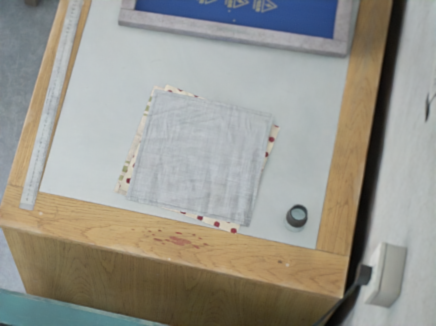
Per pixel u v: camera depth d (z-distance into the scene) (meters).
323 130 2.224
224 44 2.298
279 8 2.326
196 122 2.230
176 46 2.298
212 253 2.133
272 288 2.142
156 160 2.201
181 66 2.281
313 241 2.139
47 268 2.394
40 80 2.274
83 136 2.227
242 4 2.332
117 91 2.263
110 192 2.183
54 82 2.270
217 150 2.207
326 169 2.193
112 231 2.153
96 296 2.529
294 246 2.136
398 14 2.451
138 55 2.292
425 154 1.720
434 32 1.889
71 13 2.328
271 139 2.216
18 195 2.183
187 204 2.167
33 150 2.216
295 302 2.197
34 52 3.290
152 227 2.154
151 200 2.172
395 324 1.665
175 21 2.291
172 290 2.327
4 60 3.282
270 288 2.145
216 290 2.248
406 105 2.034
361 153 2.204
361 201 2.398
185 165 2.196
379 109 2.427
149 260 2.157
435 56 1.812
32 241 2.222
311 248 2.135
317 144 2.213
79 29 2.316
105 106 2.251
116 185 2.187
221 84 2.265
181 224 2.156
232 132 2.221
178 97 2.251
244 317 2.399
